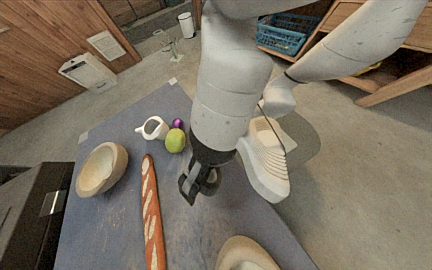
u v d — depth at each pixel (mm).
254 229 207
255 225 210
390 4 148
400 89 579
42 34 1203
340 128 705
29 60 1272
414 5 140
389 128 648
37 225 359
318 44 233
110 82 1600
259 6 58
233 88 79
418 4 140
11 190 398
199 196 255
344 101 799
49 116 1588
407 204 477
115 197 293
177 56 1747
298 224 515
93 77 1444
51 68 1419
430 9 425
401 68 714
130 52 1802
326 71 224
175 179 287
